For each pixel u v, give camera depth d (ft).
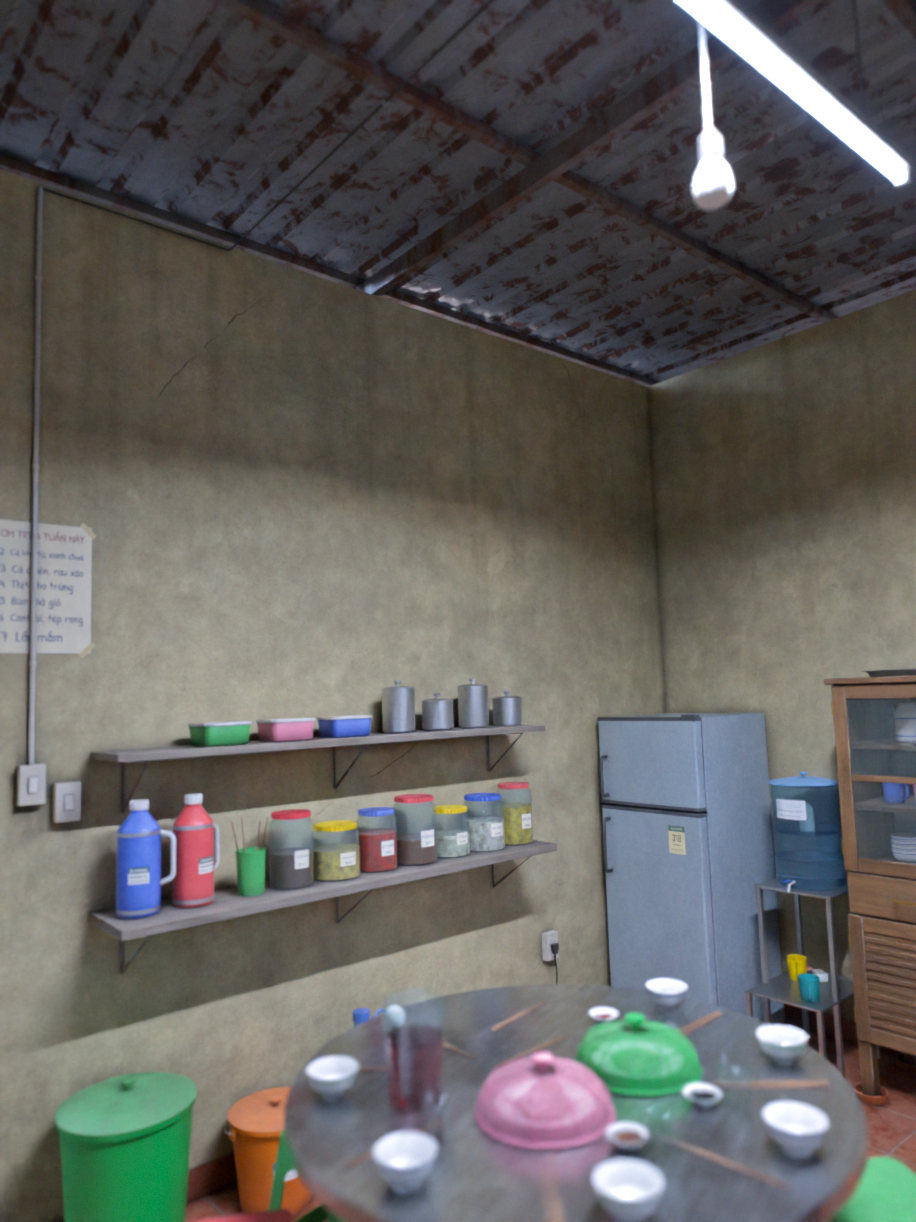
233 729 9.039
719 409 14.302
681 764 12.260
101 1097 7.825
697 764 12.083
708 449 14.437
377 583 11.175
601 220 10.676
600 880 13.407
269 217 10.354
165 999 8.917
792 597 13.179
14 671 8.286
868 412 12.387
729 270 11.791
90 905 8.530
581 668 13.589
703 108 8.690
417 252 10.784
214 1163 9.069
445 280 12.216
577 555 13.784
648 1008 7.337
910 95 8.703
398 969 10.818
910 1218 5.901
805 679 12.969
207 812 9.400
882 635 12.116
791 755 13.095
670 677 14.855
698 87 8.404
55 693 8.507
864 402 12.437
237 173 9.481
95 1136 7.334
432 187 9.882
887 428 12.170
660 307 13.162
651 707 14.652
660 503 15.157
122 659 8.962
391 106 8.489
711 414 14.418
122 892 8.192
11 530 8.381
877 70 8.325
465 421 12.467
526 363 13.433
